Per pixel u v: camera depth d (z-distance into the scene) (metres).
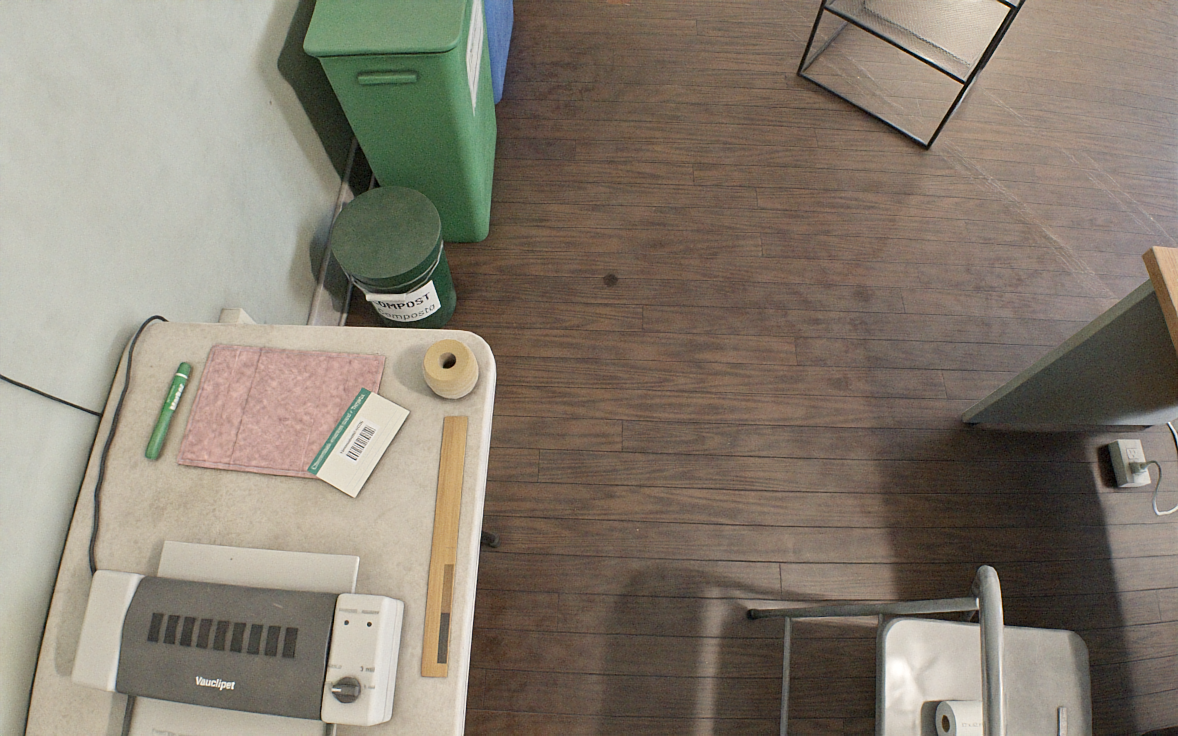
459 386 0.818
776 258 1.821
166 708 0.666
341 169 1.744
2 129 0.667
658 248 1.838
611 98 2.084
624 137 2.013
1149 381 1.321
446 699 0.706
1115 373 1.290
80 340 0.823
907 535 1.494
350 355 0.880
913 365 1.679
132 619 0.663
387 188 1.516
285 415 0.844
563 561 1.479
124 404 0.856
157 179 0.974
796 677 1.369
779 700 1.350
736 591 1.448
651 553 1.485
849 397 1.643
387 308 1.574
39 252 0.743
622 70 2.139
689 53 2.173
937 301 1.760
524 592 1.451
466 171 1.563
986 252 1.830
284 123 1.398
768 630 1.412
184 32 1.008
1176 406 1.450
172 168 1.011
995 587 0.731
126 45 0.871
